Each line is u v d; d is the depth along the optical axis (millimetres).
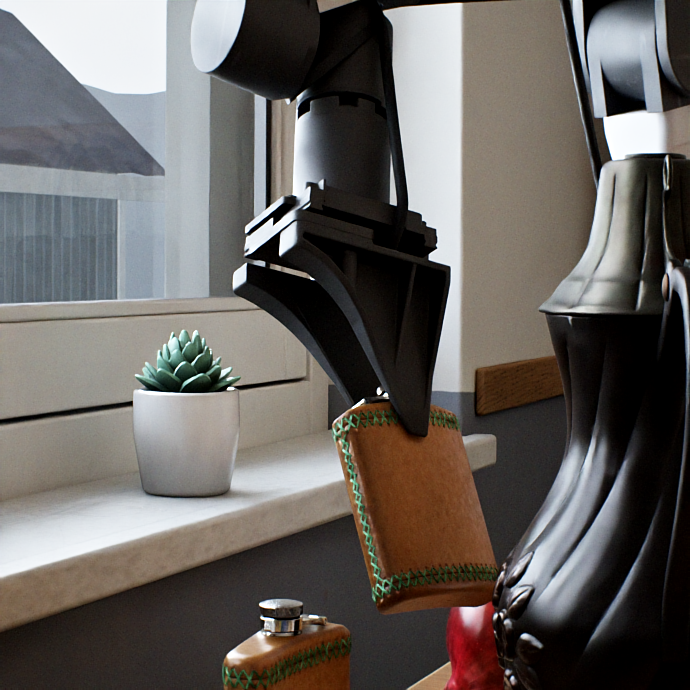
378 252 917
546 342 1995
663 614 734
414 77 1727
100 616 1073
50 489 1287
